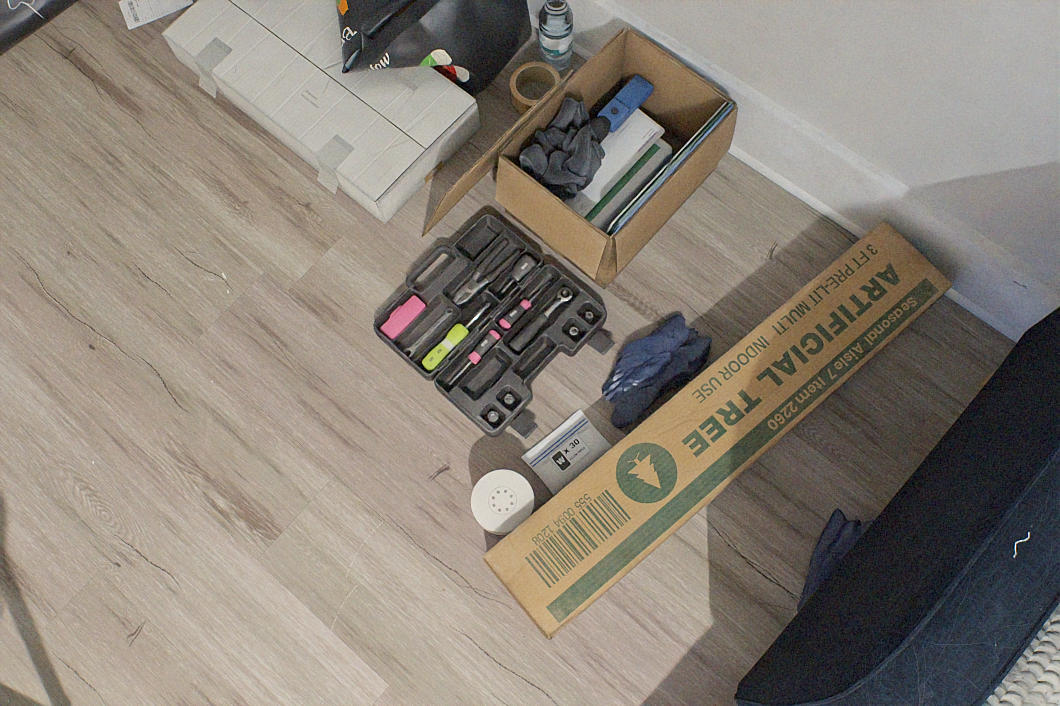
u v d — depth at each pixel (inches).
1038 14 42.21
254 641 56.56
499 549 52.47
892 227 58.42
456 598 57.19
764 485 59.09
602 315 61.43
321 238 65.19
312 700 55.41
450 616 56.86
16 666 56.26
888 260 57.67
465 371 61.67
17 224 66.03
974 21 44.96
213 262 64.76
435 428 60.67
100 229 65.76
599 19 64.70
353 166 63.16
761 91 60.68
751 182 66.01
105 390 61.89
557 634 56.41
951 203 56.95
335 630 56.70
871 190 59.80
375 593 57.37
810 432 60.13
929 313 62.61
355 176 62.92
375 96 64.83
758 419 54.58
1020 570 31.36
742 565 57.52
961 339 61.97
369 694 55.47
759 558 57.63
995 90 47.54
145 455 60.42
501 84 68.98
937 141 53.44
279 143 67.72
